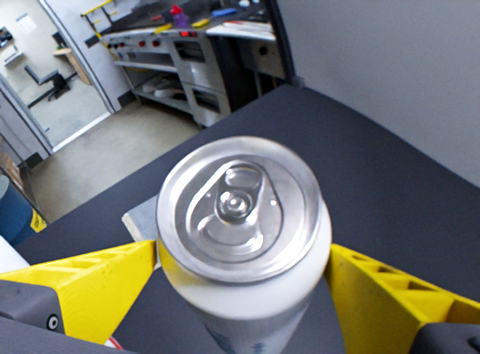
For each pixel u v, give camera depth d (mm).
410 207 154
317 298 297
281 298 54
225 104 1182
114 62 2316
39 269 73
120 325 537
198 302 75
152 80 2243
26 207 1656
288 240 52
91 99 3628
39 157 3189
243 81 1044
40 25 4294
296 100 497
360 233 261
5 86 2684
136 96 2569
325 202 346
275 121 528
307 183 50
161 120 2215
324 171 368
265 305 58
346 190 310
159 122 2215
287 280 52
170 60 1566
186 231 78
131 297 82
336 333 244
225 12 856
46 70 4979
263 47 714
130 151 2221
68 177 2595
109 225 732
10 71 4917
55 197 2516
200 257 71
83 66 2542
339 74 298
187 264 71
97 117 3084
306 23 287
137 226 659
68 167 2722
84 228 790
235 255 64
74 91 4418
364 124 284
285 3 301
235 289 61
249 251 61
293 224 52
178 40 1139
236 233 65
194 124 1891
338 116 363
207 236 72
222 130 652
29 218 1651
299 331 298
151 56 1830
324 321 270
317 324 278
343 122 346
